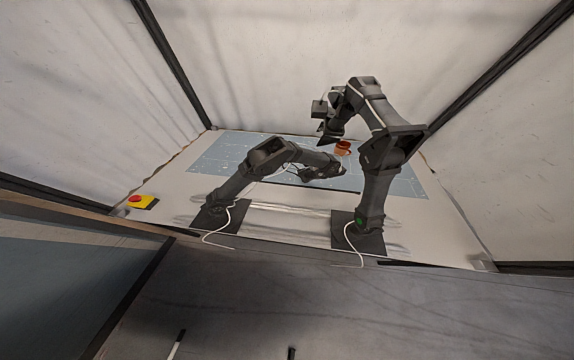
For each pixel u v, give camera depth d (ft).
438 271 3.495
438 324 2.873
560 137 1.438
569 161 1.378
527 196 1.582
